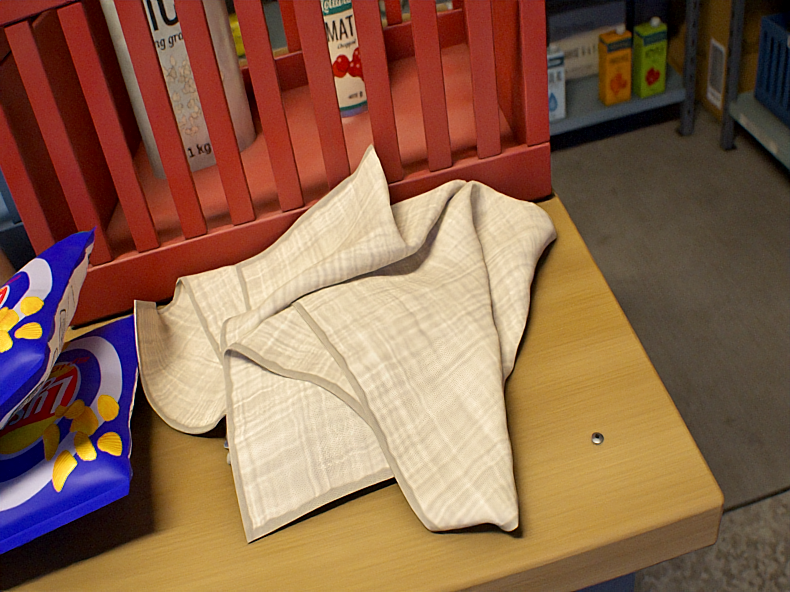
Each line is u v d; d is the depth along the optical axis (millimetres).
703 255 1836
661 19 2569
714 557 1231
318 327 391
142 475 393
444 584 312
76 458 345
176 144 455
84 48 417
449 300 407
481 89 466
